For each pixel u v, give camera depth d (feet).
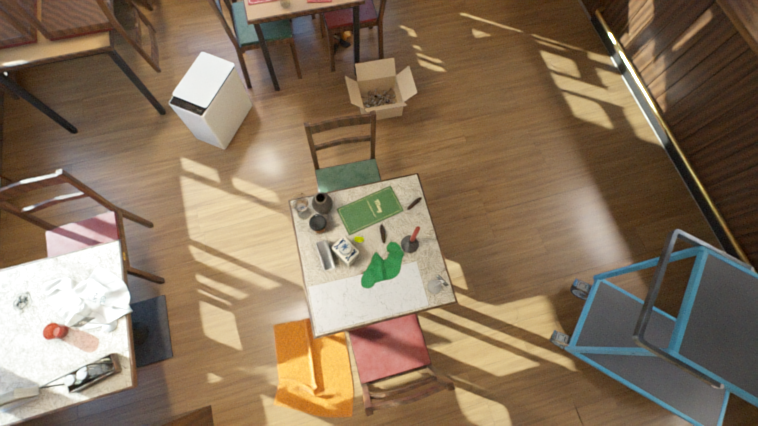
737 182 8.117
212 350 7.881
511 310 8.310
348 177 7.572
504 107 9.991
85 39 7.363
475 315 8.255
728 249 8.789
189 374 7.723
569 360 8.010
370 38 10.600
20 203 8.785
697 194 9.185
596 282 7.734
